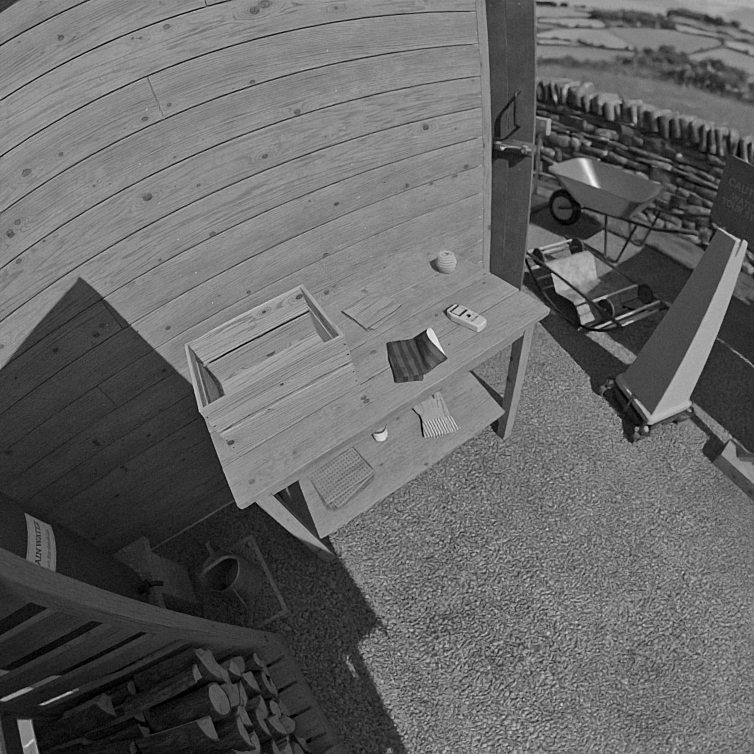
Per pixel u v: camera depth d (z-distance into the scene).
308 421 1.003
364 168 1.081
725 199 0.889
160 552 1.628
